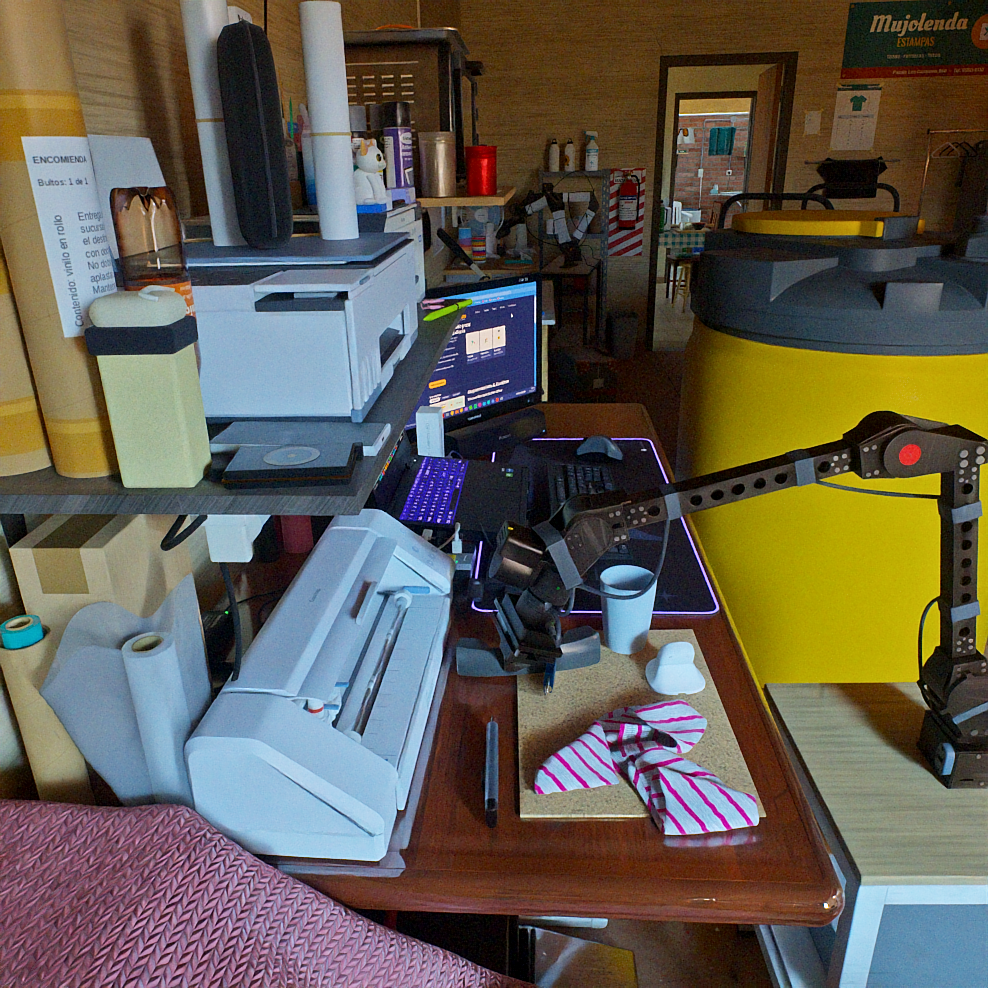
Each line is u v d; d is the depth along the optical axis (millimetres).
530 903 811
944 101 5645
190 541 1342
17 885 683
